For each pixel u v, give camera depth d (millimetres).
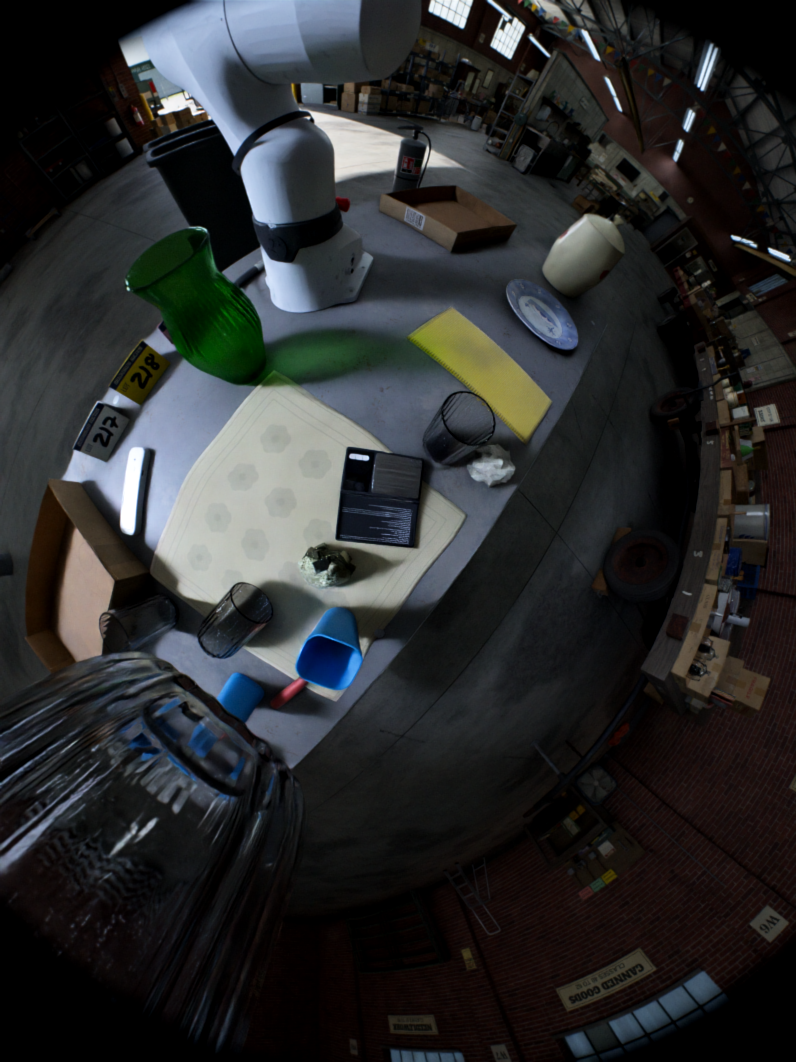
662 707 1824
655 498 1696
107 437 158
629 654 1726
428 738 1140
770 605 1060
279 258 151
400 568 301
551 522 1274
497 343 329
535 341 352
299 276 186
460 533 321
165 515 213
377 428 286
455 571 322
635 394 1595
